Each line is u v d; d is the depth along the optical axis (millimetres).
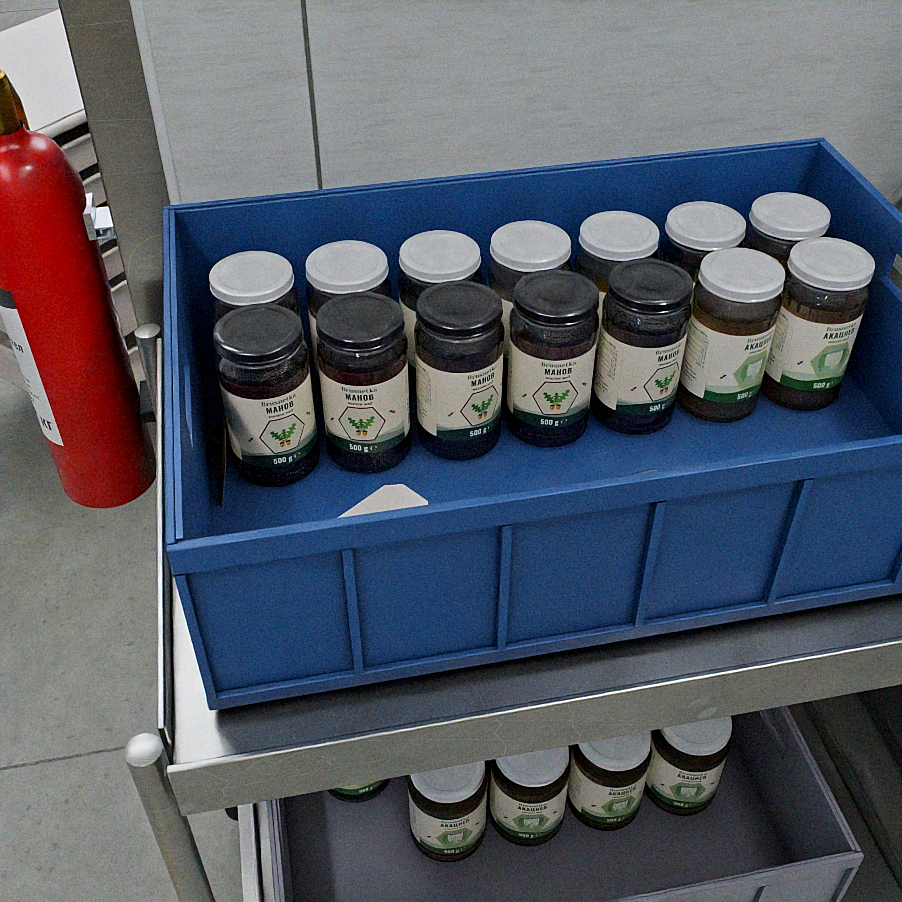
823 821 1155
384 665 723
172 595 801
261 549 619
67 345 1062
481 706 726
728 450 900
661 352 853
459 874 1247
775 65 1016
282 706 727
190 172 971
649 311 827
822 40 1009
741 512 693
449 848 1231
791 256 872
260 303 827
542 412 875
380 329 802
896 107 1074
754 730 1308
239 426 830
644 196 972
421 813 1199
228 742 707
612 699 708
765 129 1061
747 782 1332
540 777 1179
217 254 926
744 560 728
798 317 878
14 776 1579
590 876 1244
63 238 996
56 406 1113
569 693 733
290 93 941
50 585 1853
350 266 865
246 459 853
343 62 932
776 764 1257
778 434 915
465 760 722
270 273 859
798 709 1422
